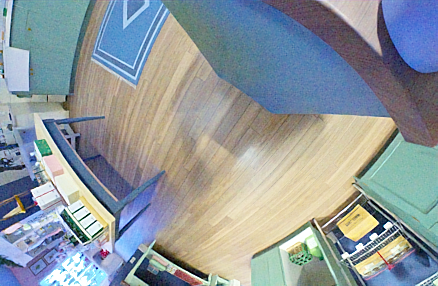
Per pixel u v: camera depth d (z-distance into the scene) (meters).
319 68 0.155
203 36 0.320
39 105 1.143
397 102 0.070
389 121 0.637
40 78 0.847
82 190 0.565
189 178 1.263
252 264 1.272
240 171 1.110
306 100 0.296
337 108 0.207
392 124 0.632
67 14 0.709
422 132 0.059
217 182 1.199
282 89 0.353
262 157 1.027
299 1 0.069
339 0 0.052
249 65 0.349
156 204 1.538
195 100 1.018
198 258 1.766
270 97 0.538
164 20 0.846
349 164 0.844
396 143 0.559
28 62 0.628
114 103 1.236
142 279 1.587
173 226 1.604
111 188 1.768
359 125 0.738
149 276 1.697
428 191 0.274
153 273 1.704
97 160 1.659
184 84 0.997
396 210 0.447
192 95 1.011
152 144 1.254
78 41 1.044
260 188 1.114
